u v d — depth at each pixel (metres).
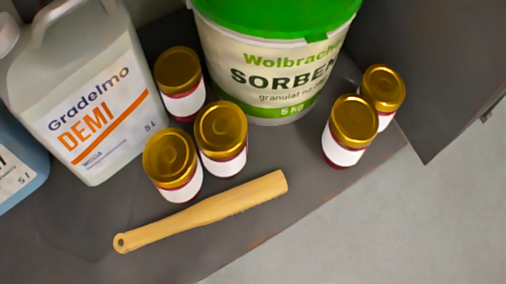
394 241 0.686
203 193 0.495
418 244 0.681
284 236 0.694
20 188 0.457
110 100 0.384
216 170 0.457
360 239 0.690
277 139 0.531
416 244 0.681
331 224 0.704
